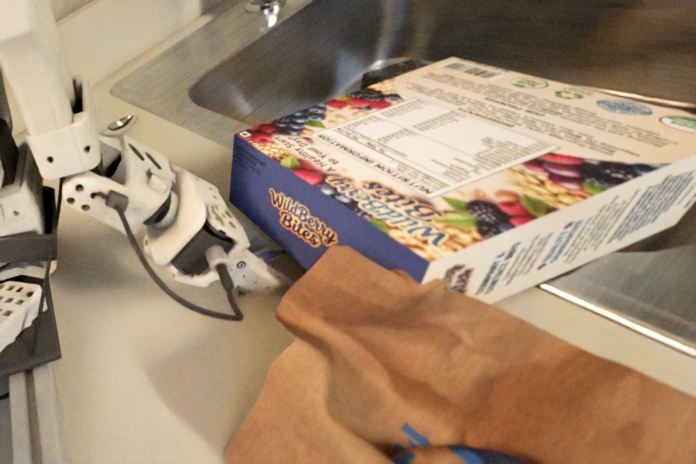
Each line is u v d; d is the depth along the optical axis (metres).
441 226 0.199
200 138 0.430
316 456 0.187
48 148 0.210
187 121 0.453
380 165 0.241
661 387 0.155
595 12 0.476
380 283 0.199
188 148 0.425
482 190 0.211
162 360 0.277
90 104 0.224
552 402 0.176
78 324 0.320
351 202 0.223
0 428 0.282
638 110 0.232
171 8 0.612
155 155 0.274
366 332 0.220
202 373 0.262
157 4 0.597
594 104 0.244
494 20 0.552
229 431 0.235
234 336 0.272
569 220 0.200
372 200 0.221
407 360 0.207
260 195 0.290
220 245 0.238
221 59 0.525
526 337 0.189
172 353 0.278
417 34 0.633
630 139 0.216
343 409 0.204
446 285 0.199
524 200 0.200
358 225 0.217
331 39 0.608
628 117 0.229
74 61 0.568
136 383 0.272
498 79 0.284
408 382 0.208
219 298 0.295
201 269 0.250
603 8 0.470
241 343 0.267
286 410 0.196
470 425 0.197
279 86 0.591
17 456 0.235
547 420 0.174
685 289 0.209
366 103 0.295
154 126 0.474
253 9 0.581
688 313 0.202
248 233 0.287
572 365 0.179
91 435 0.258
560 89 0.261
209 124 0.438
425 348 0.204
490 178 0.216
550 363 0.185
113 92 0.558
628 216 0.215
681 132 0.213
